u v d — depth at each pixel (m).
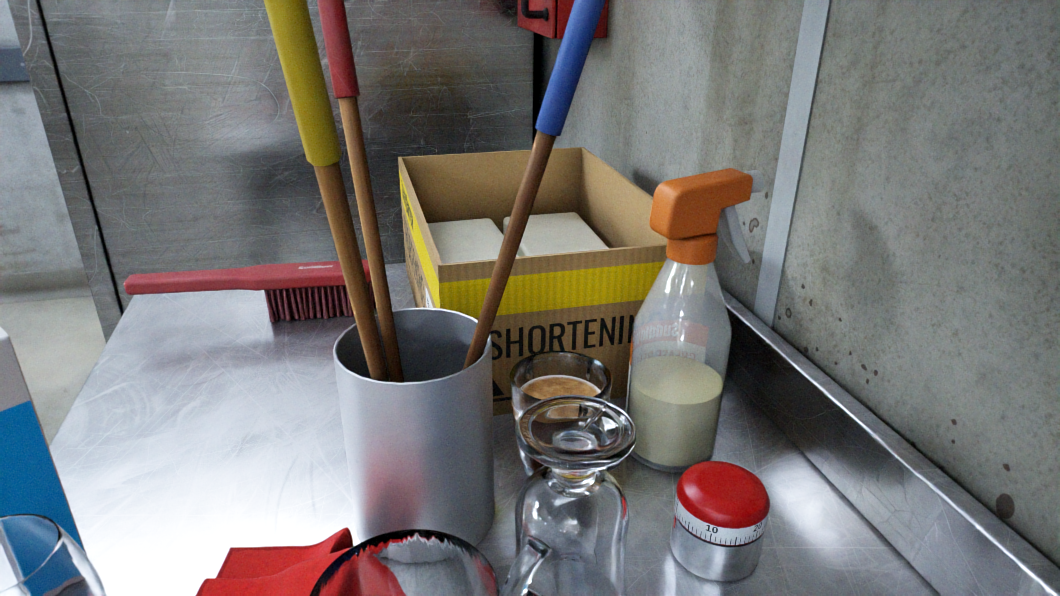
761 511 0.464
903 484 0.492
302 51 0.295
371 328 0.403
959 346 0.463
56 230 2.843
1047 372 0.405
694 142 0.786
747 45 0.665
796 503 0.552
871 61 0.514
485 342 0.464
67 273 2.916
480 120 1.298
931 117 0.466
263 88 1.183
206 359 0.741
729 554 0.467
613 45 0.985
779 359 0.625
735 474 0.487
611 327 0.645
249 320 0.821
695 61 0.765
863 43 0.519
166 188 1.211
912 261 0.495
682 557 0.488
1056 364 0.400
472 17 1.219
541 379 0.584
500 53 1.256
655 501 0.552
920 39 0.469
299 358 0.744
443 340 0.525
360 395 0.436
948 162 0.457
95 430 0.629
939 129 0.461
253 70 1.168
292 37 0.290
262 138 1.216
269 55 1.165
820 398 0.573
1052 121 0.387
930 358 0.488
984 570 0.433
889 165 0.507
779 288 0.655
